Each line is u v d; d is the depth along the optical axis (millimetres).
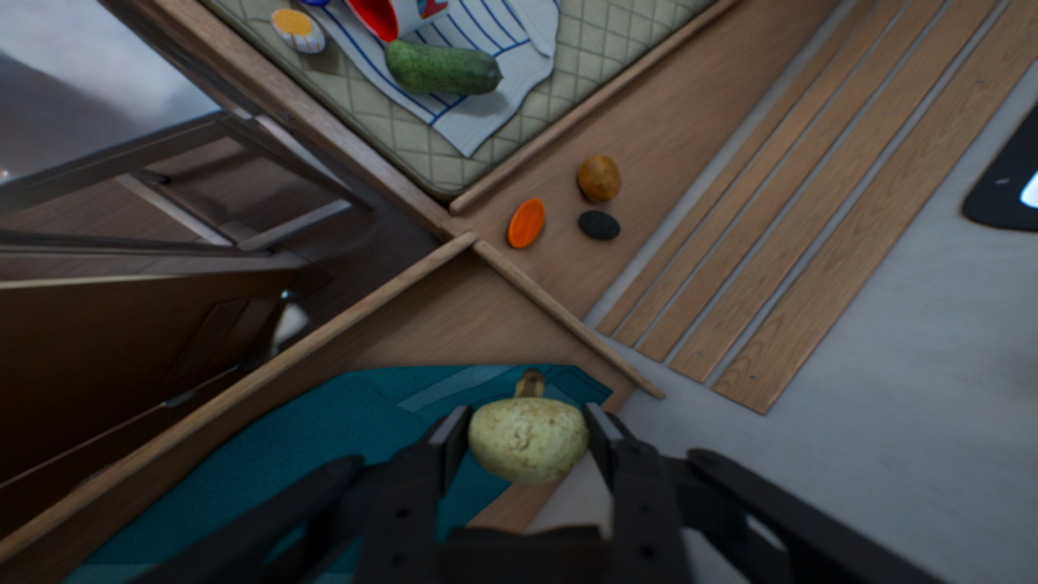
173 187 754
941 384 158
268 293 808
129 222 741
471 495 263
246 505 194
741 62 495
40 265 704
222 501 187
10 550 130
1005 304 159
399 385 193
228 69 493
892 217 227
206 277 557
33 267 701
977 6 294
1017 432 133
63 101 273
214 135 343
